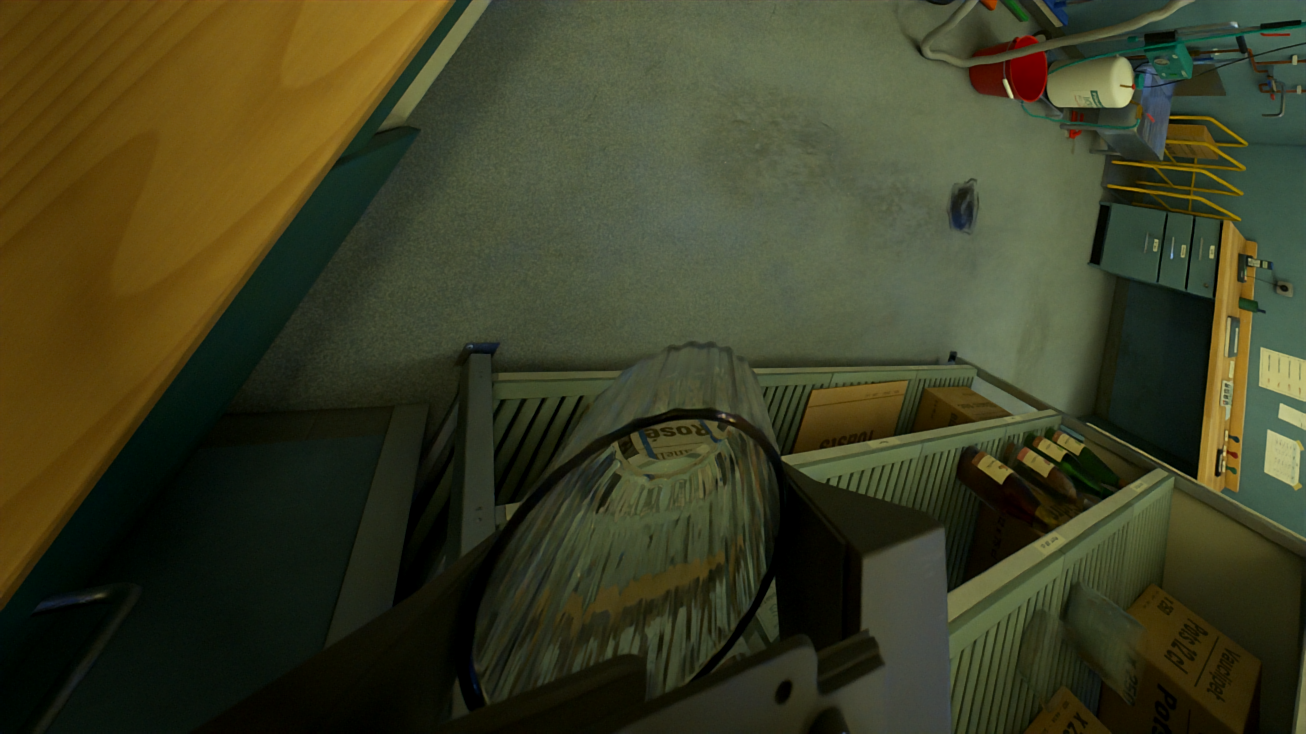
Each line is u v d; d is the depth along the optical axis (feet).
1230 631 3.633
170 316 0.639
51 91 0.578
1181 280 8.143
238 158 0.677
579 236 3.140
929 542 0.320
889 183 5.278
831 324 4.706
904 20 5.418
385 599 1.584
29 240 0.570
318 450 2.106
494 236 2.825
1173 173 10.851
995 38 6.829
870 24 5.032
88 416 0.598
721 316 3.868
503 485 2.516
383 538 1.789
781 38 4.242
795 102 4.359
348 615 1.507
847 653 0.247
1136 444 8.592
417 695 0.270
